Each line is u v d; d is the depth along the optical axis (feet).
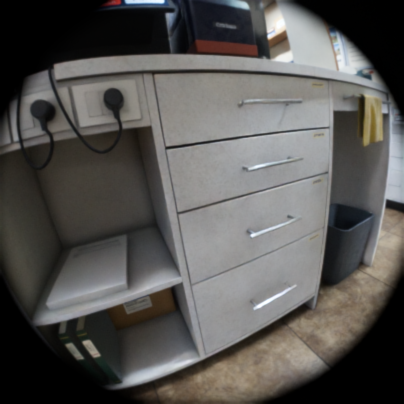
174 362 1.971
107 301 1.426
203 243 1.634
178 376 2.101
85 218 2.401
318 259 2.424
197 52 1.238
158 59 1.131
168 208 1.436
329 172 2.091
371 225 3.176
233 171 1.583
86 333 1.447
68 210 2.296
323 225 2.279
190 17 1.180
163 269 1.757
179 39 1.446
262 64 1.414
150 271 1.750
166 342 2.232
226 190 1.600
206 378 2.047
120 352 2.121
